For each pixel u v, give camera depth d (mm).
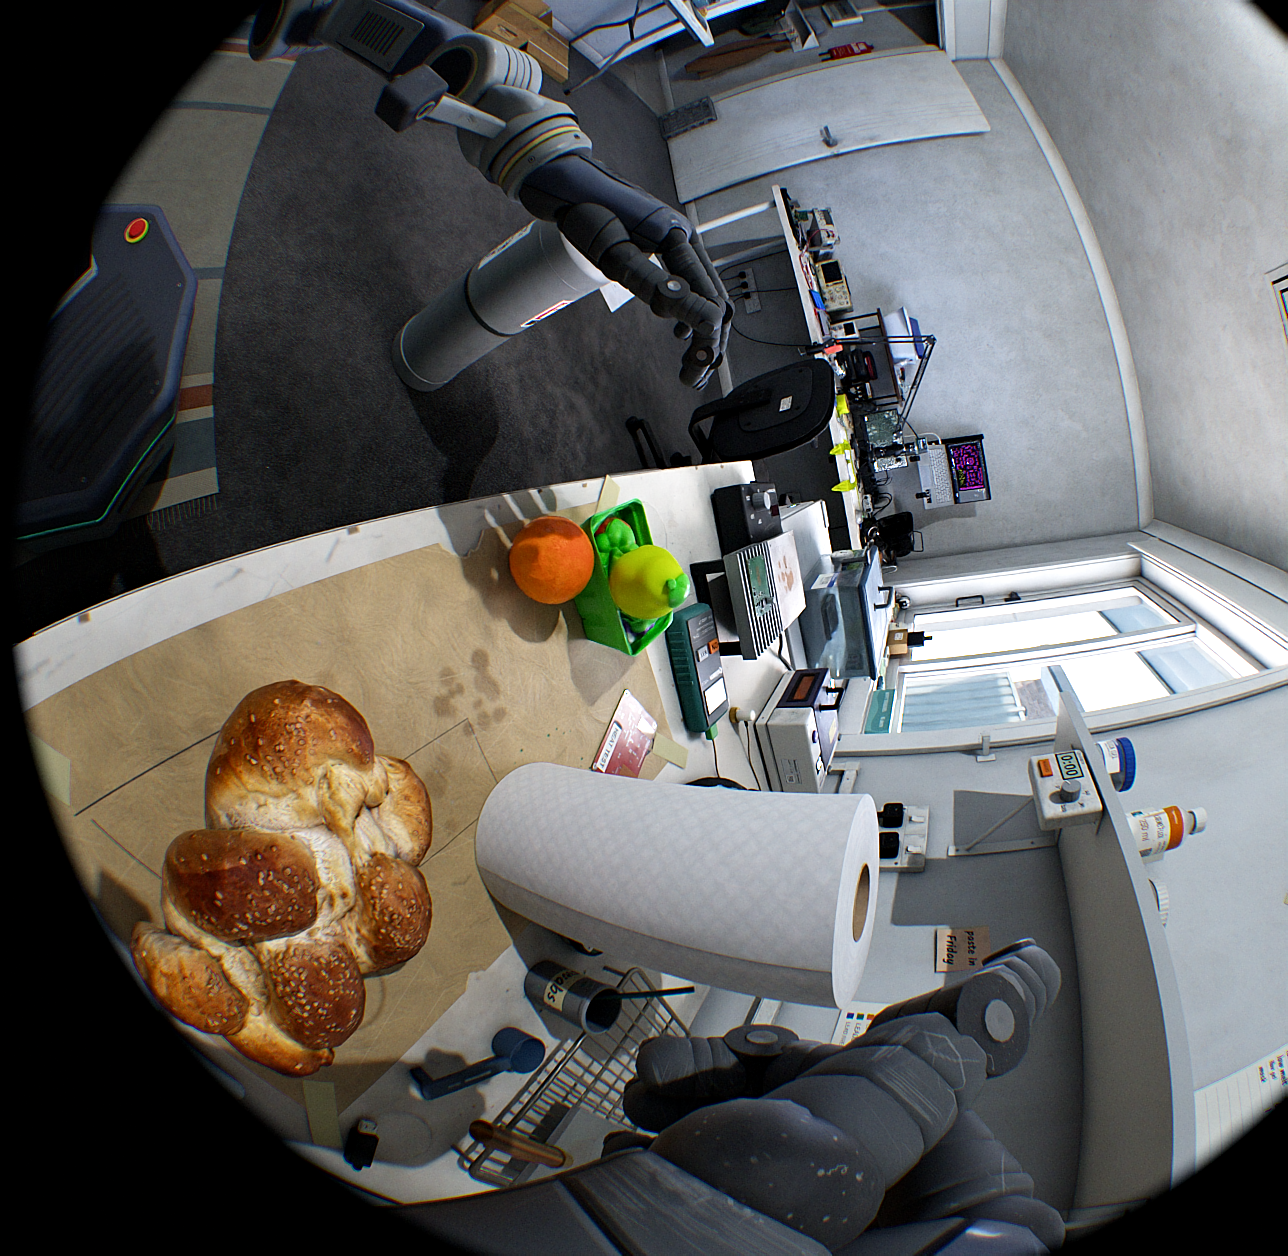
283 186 381
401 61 94
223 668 107
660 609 323
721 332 251
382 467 813
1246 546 1117
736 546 627
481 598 278
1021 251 1945
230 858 60
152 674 67
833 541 2738
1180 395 1441
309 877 88
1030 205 1829
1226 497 1228
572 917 190
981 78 1585
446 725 234
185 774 71
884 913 526
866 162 2065
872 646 888
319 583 167
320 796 120
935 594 2064
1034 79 1281
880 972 425
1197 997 174
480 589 278
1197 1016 151
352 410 726
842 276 2143
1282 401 746
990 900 488
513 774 268
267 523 538
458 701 246
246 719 97
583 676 362
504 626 294
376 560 206
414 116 92
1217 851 351
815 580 956
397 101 77
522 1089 155
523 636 309
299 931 74
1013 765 767
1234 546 1207
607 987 220
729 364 2680
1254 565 1058
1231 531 1220
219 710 100
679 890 178
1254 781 412
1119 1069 124
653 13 1146
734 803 221
